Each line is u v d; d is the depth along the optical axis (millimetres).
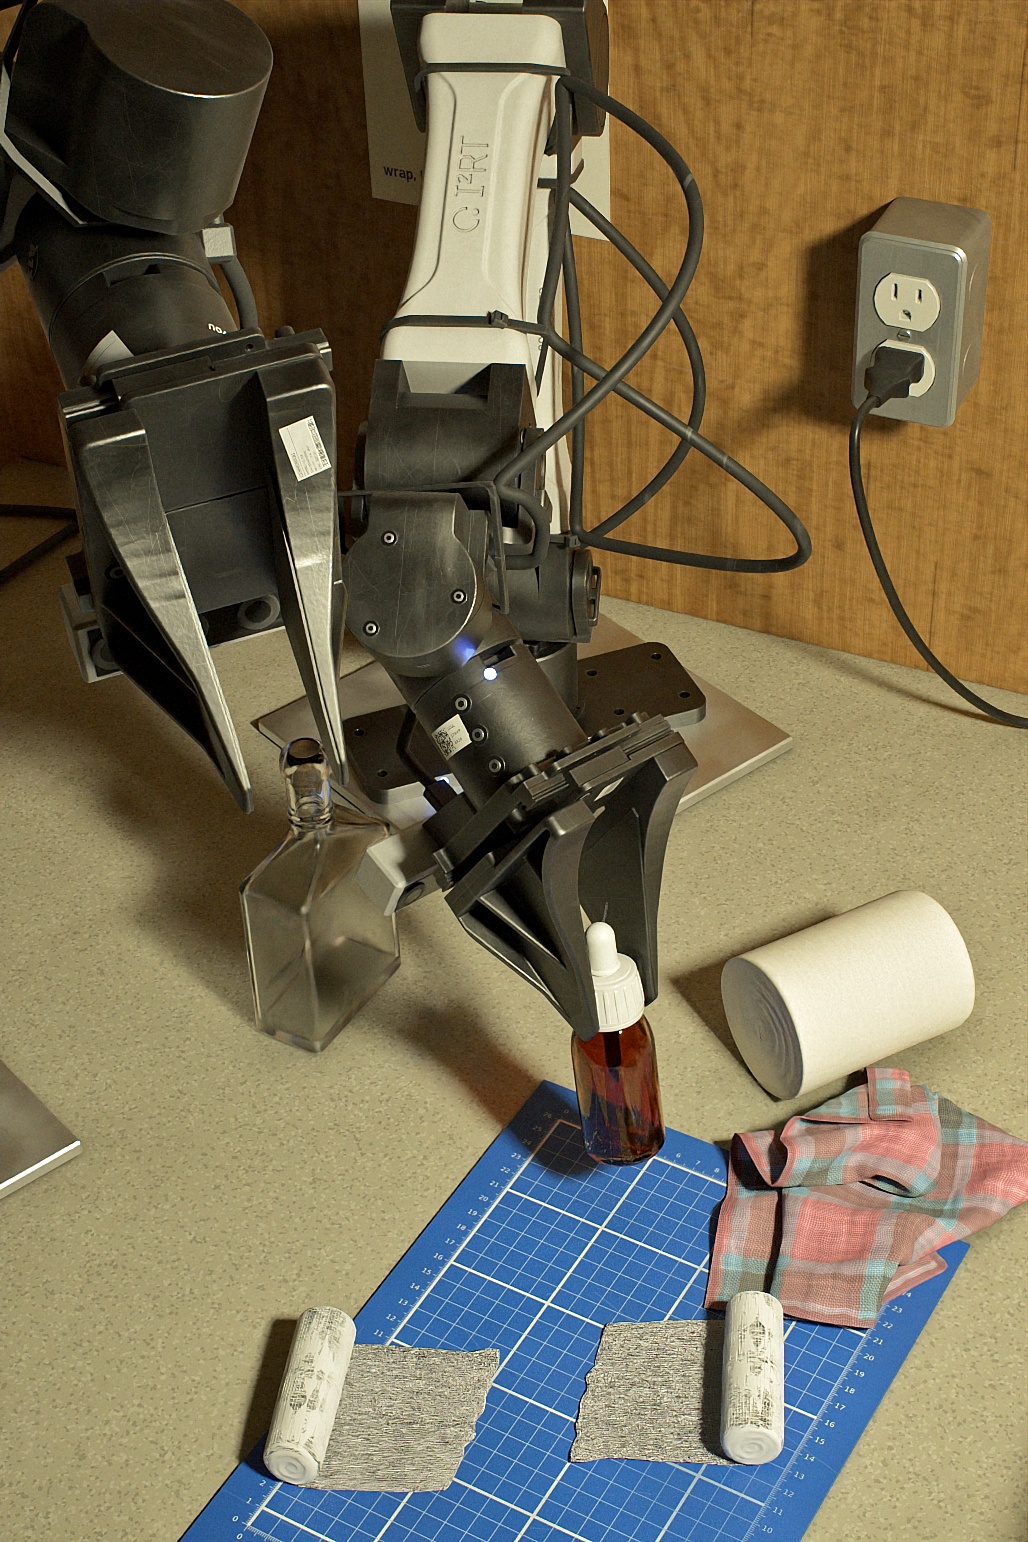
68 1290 1184
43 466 1738
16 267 1657
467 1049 1296
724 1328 1150
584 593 1377
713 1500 1081
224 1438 1117
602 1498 1084
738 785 1451
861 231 1385
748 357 1461
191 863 1415
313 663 783
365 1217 1212
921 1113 1218
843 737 1481
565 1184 1221
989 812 1425
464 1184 1223
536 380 1179
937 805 1431
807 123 1362
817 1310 1144
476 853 1144
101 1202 1225
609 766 1090
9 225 853
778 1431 1082
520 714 1111
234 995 1332
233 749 779
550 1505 1082
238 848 1423
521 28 1196
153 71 769
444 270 1157
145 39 778
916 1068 1275
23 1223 1216
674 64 1375
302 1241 1202
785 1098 1248
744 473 1177
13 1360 1154
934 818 1423
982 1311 1157
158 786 1468
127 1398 1135
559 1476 1093
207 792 1462
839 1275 1151
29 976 1349
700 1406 1118
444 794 1214
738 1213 1192
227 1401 1132
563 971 1131
